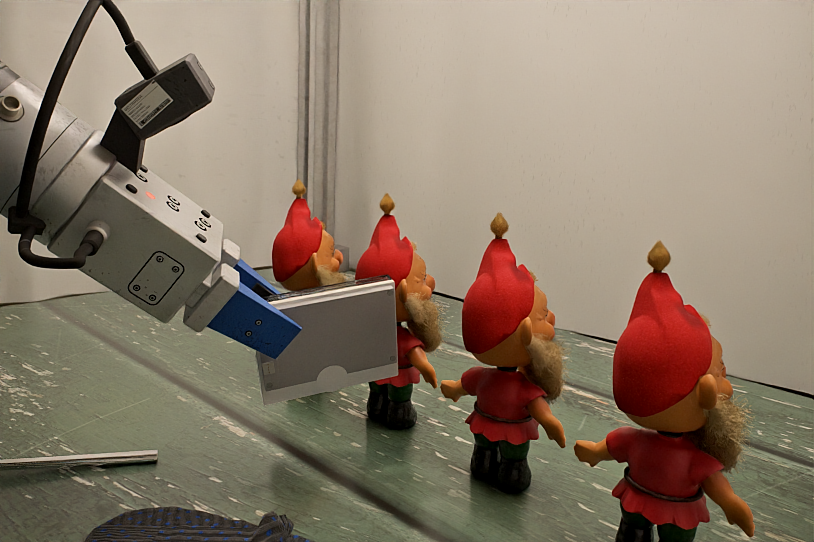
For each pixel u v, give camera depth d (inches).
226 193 37.85
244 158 38.45
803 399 24.21
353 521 15.66
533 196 31.36
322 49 38.25
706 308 26.84
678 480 13.40
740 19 24.63
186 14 34.33
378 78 37.30
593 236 29.74
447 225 35.68
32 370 23.49
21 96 13.17
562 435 16.03
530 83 30.73
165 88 13.40
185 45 34.59
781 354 25.13
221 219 37.87
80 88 31.47
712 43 25.57
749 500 17.37
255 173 39.28
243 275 16.52
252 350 26.48
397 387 20.03
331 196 40.65
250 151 38.72
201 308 14.81
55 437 18.90
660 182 27.74
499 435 16.65
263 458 18.30
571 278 30.55
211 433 19.56
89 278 33.30
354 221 40.76
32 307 30.61
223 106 36.77
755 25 24.22
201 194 36.60
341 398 22.40
